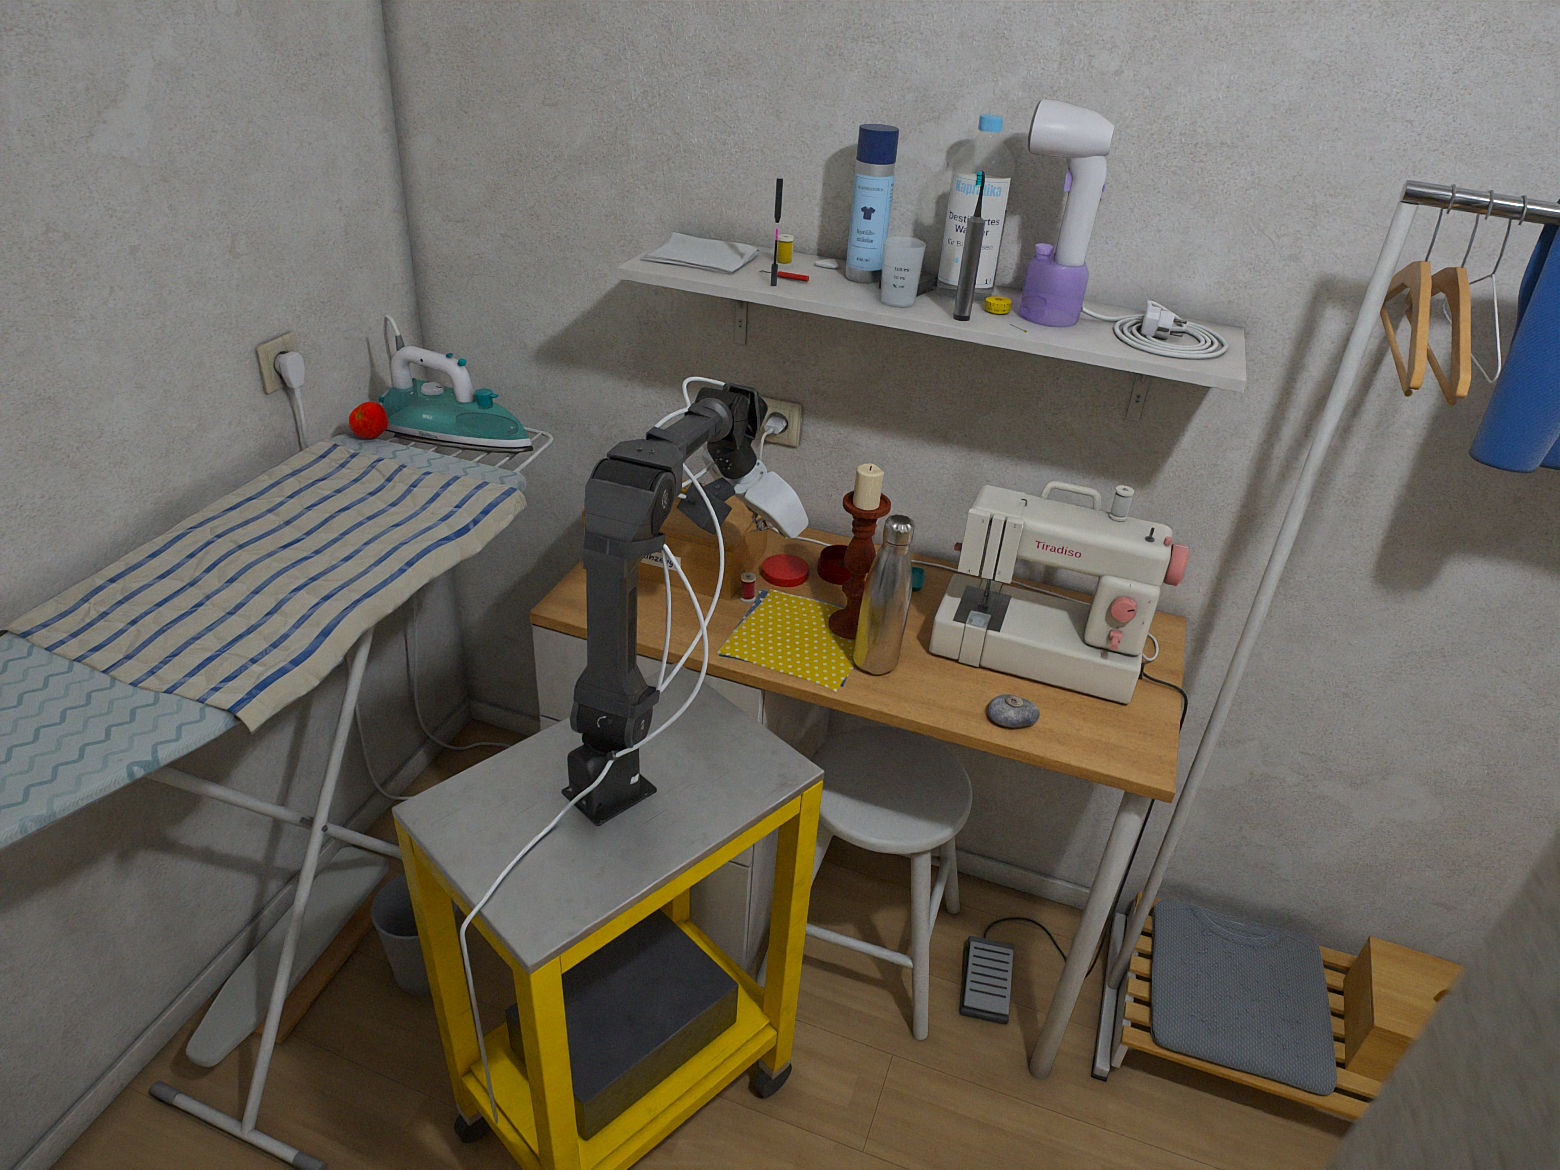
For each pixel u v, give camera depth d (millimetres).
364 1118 1707
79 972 1587
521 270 1872
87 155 1293
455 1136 1693
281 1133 1675
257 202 1570
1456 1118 225
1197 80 1359
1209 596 1723
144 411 1470
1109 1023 1906
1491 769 1697
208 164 1469
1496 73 1239
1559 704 1602
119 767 1107
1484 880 1806
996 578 1536
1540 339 1161
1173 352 1369
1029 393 1658
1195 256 1469
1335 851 1885
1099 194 1363
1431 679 1657
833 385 1771
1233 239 1440
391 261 1892
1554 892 210
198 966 1842
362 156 1756
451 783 1322
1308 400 1512
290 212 1637
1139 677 1546
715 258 1599
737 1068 1615
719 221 1694
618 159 1701
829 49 1501
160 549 1460
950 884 2067
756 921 1951
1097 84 1403
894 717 1505
